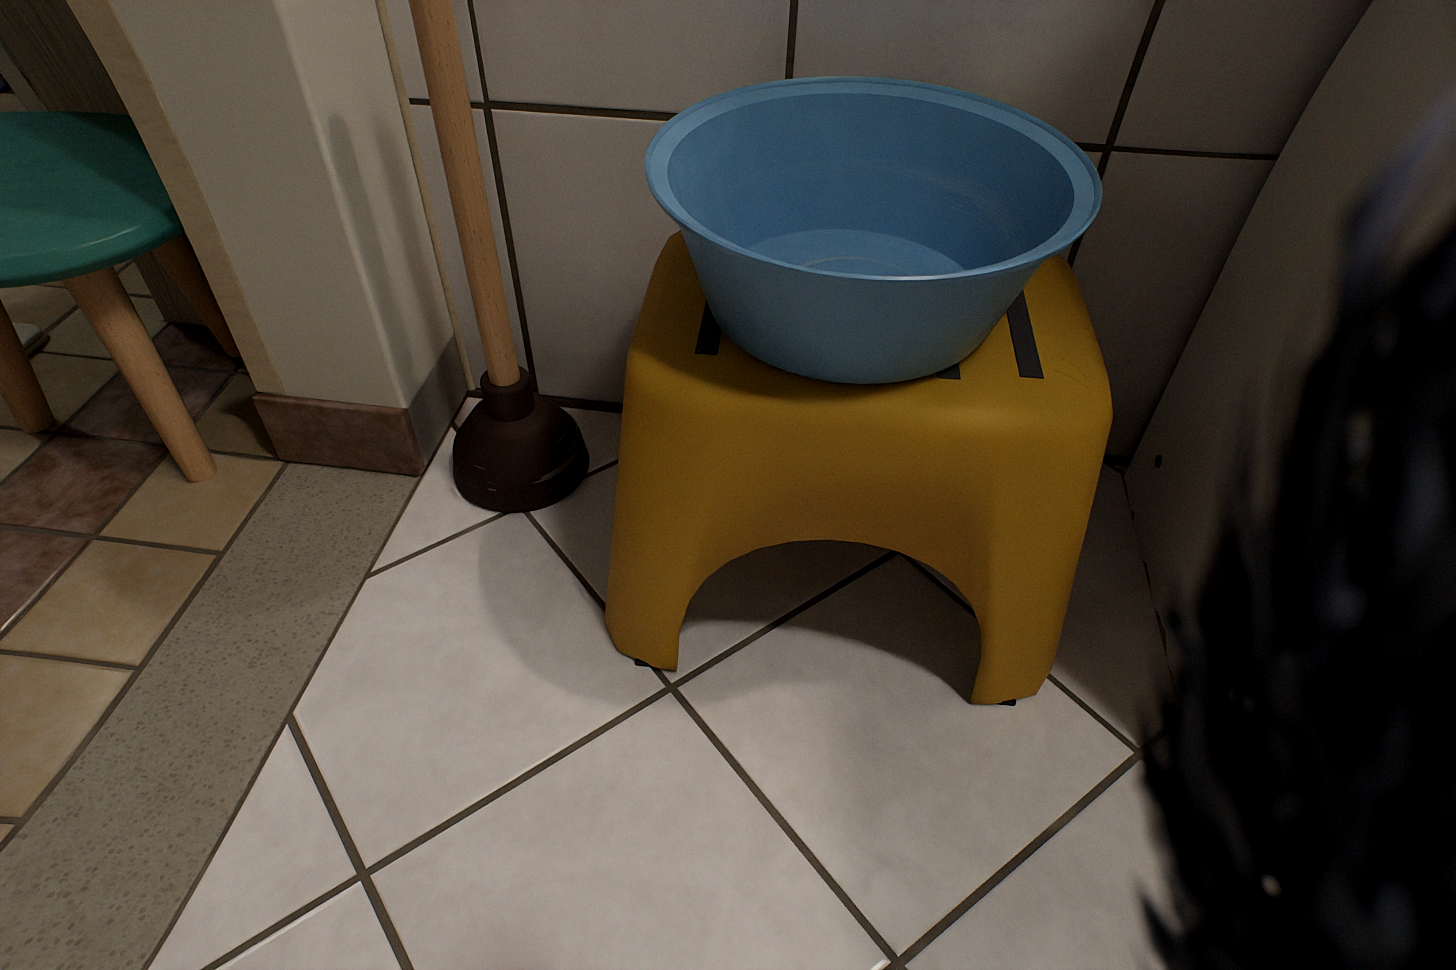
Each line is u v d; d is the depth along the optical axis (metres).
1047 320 0.495
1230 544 0.074
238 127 0.529
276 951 0.468
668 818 0.519
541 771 0.540
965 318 0.413
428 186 0.655
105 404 0.783
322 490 0.709
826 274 0.370
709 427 0.457
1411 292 0.063
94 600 0.631
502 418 0.667
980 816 0.520
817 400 0.448
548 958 0.466
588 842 0.509
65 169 0.635
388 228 0.618
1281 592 0.073
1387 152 0.435
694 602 0.630
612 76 0.578
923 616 0.622
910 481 0.462
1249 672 0.080
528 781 0.535
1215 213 0.579
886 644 0.605
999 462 0.448
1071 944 0.471
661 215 0.642
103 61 0.514
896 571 0.650
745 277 0.407
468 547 0.666
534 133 0.613
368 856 0.503
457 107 0.512
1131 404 0.694
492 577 0.646
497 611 0.624
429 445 0.726
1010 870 0.499
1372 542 0.079
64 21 0.678
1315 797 0.064
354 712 0.568
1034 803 0.526
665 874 0.496
